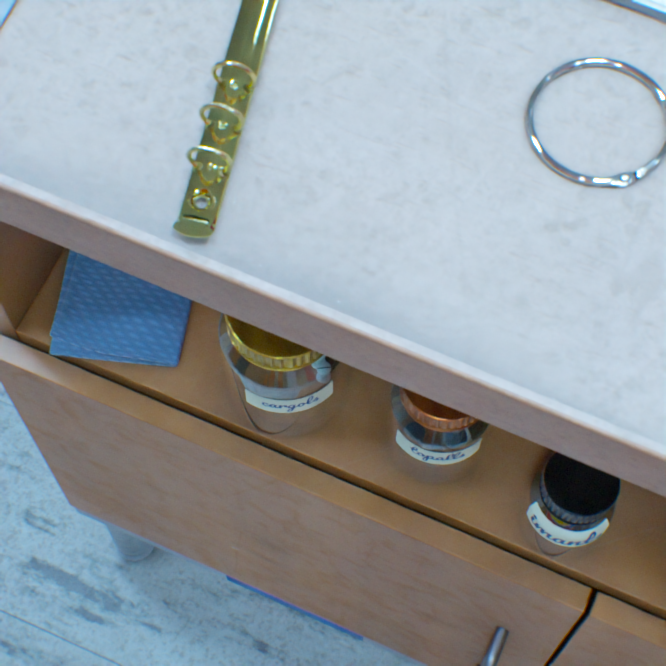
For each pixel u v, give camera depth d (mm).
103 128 553
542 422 518
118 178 545
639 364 515
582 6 578
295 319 533
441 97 560
